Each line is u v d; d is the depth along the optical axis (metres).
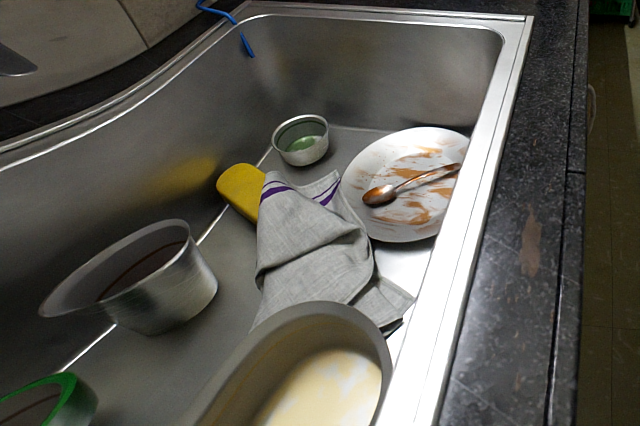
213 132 0.549
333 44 0.628
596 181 1.413
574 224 0.326
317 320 0.380
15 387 0.422
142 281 0.383
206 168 0.534
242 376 0.346
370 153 0.635
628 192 1.375
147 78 0.473
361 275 0.467
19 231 0.391
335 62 0.643
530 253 0.306
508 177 0.364
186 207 0.499
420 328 0.257
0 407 0.376
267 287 0.442
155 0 0.548
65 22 0.468
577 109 0.437
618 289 1.107
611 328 1.019
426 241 0.529
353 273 0.466
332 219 0.500
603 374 0.924
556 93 0.460
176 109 0.488
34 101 0.457
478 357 0.245
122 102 0.444
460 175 0.363
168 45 0.553
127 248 0.420
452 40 0.596
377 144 0.647
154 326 0.421
